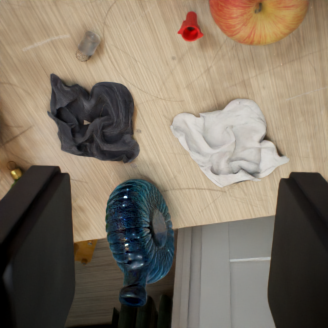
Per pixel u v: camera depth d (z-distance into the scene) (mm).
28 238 70
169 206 629
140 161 572
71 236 101
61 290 93
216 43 451
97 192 619
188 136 535
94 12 438
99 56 471
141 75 483
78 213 654
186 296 1767
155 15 435
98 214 652
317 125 513
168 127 531
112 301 2585
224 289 1711
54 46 467
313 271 73
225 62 465
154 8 430
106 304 2614
